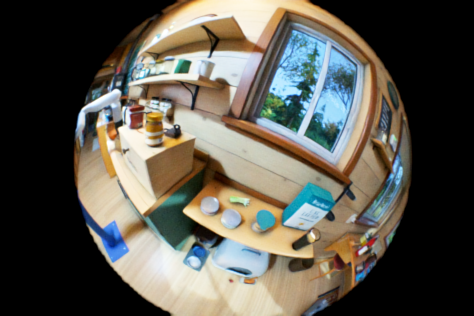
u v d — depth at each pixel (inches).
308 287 15.73
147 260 13.96
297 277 23.63
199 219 15.36
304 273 25.19
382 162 10.25
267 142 19.07
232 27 7.99
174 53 15.62
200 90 19.03
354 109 13.38
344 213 19.52
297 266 25.81
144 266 10.52
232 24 7.05
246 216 19.31
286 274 26.11
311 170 18.97
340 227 21.63
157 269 13.45
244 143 21.03
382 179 10.98
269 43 11.26
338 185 17.90
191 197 24.46
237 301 12.43
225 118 18.52
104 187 19.77
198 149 23.95
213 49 14.09
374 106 7.41
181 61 11.53
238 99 17.37
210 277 20.89
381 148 8.06
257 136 19.18
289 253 13.41
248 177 23.71
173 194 16.16
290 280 22.57
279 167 20.81
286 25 8.83
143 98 24.80
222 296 13.84
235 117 18.82
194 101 20.13
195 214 15.86
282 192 22.74
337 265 14.91
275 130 21.49
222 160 23.97
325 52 10.08
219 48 13.99
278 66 17.01
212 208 16.98
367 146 12.15
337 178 16.97
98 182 16.62
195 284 15.72
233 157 22.88
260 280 23.40
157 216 12.48
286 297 13.16
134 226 21.94
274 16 6.18
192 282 16.06
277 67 17.06
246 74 15.10
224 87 17.68
